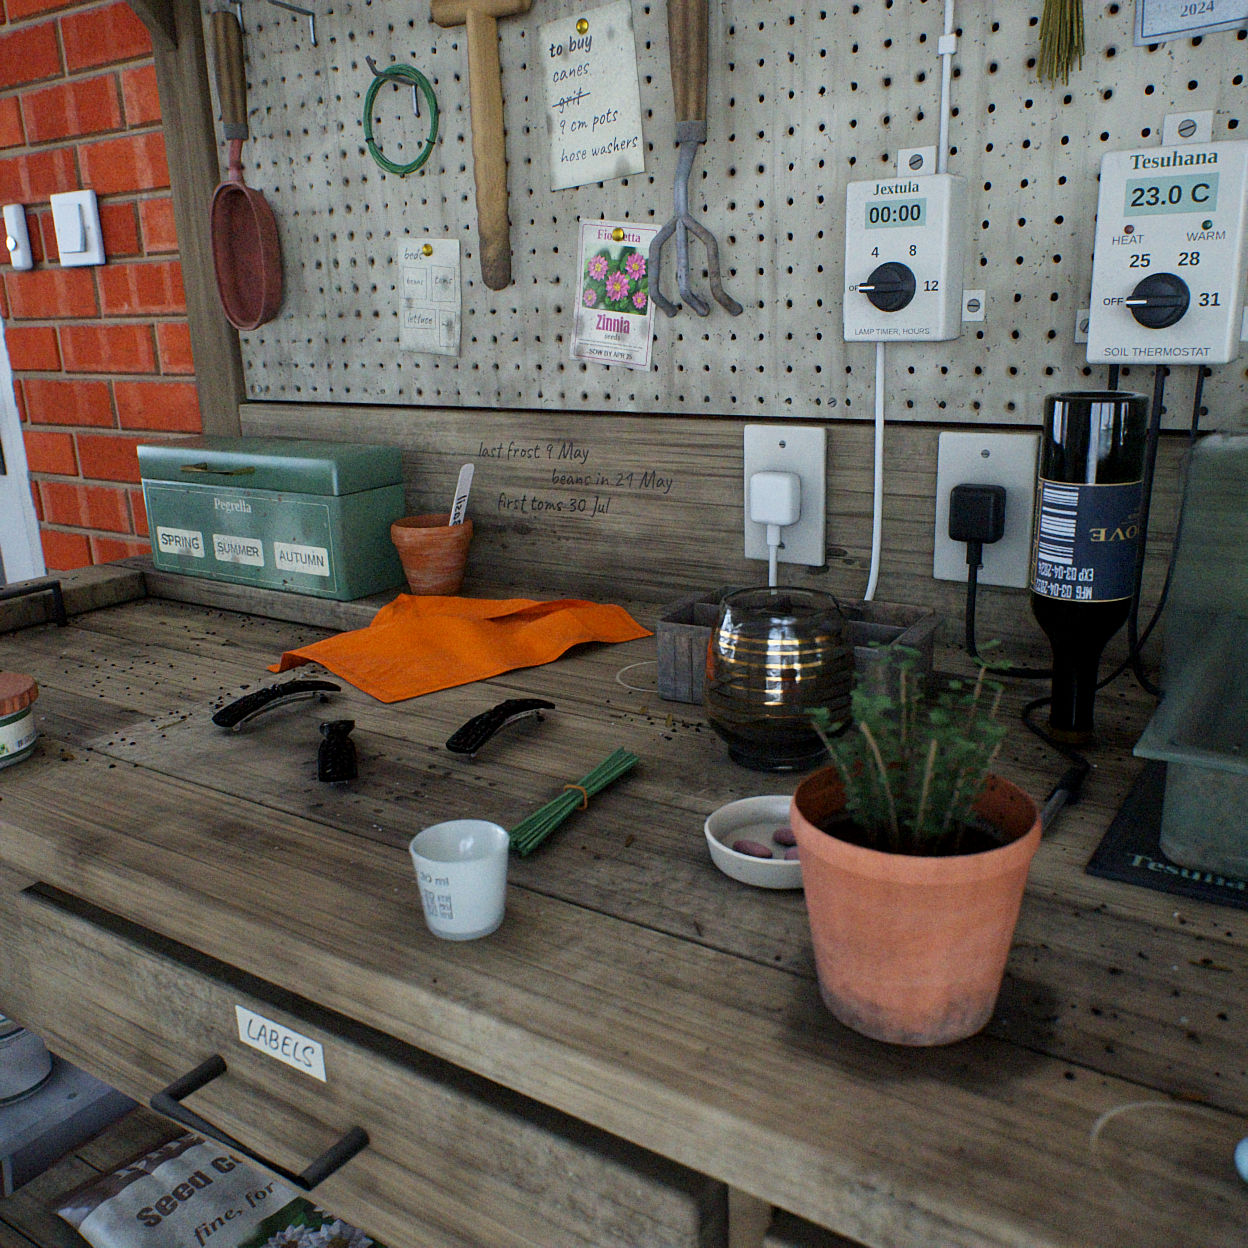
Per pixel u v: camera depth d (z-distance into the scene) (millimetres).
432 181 1065
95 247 1411
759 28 903
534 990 456
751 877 522
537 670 848
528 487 1076
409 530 1028
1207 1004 434
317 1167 501
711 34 883
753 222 901
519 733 727
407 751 703
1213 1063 401
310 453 1059
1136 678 762
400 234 1102
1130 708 735
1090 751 670
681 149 889
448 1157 492
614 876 544
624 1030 430
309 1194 562
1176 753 502
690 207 928
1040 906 506
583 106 958
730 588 849
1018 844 389
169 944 599
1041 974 456
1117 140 749
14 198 1496
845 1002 420
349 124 1104
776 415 930
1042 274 794
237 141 1154
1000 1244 335
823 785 456
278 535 1088
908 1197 349
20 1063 1354
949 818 405
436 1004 453
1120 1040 415
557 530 1070
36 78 1412
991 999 418
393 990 466
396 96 1064
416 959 480
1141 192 712
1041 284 795
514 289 1044
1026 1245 331
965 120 797
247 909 525
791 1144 371
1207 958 463
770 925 497
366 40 1068
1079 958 466
